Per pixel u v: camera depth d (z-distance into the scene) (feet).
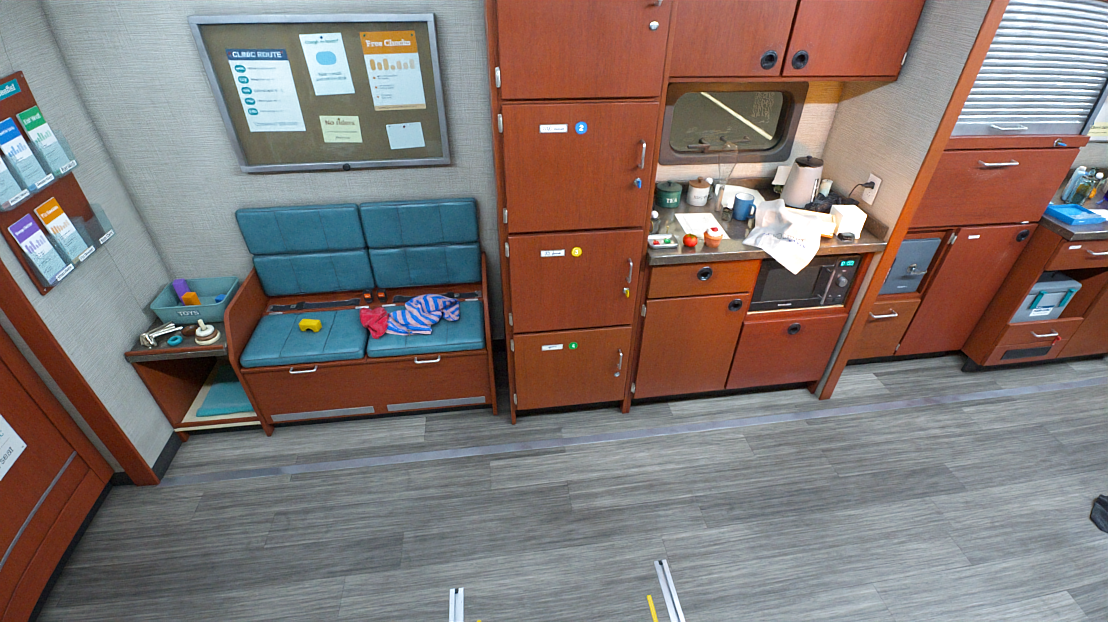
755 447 7.765
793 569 6.249
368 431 7.876
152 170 6.714
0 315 5.258
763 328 7.519
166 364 7.300
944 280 8.081
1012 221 7.564
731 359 7.815
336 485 7.089
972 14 5.369
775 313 7.487
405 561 6.245
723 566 6.269
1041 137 6.765
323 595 5.895
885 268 7.058
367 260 7.795
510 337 7.000
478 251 7.991
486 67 6.596
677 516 6.812
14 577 5.171
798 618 5.789
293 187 7.134
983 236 7.654
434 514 6.768
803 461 7.566
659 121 5.529
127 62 5.957
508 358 7.219
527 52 4.873
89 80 5.998
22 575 5.274
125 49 5.877
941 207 7.215
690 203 7.642
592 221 6.058
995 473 7.434
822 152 8.026
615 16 4.799
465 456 7.538
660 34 4.949
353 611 5.762
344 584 6.002
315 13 5.923
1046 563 6.325
